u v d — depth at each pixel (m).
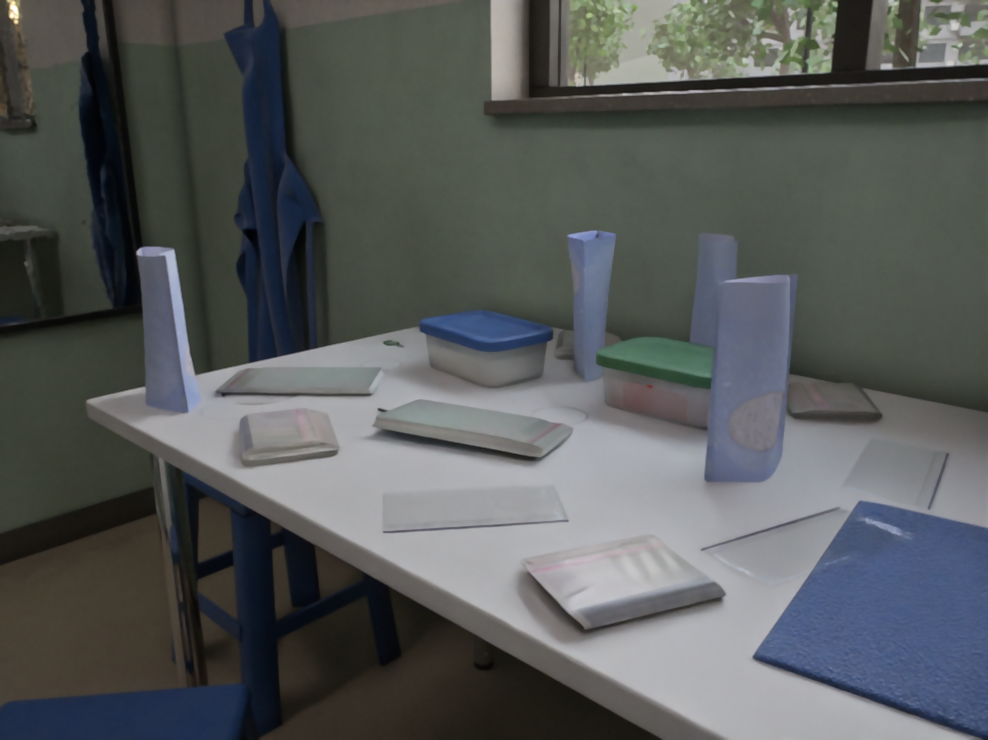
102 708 0.930
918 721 0.493
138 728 0.898
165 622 1.889
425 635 1.834
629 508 0.775
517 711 1.591
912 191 1.050
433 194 1.661
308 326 2.074
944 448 0.916
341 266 1.926
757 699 0.513
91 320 2.210
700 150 1.240
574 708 1.598
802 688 0.523
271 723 1.542
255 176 1.918
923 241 1.054
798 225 1.161
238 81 2.065
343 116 1.808
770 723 0.492
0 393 2.082
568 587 0.608
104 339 2.244
